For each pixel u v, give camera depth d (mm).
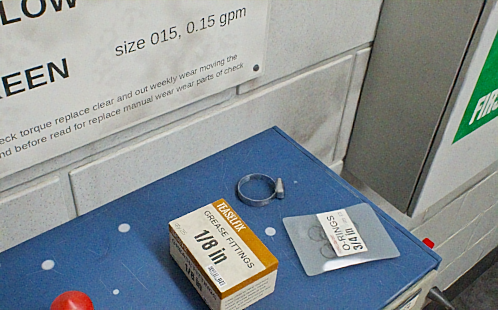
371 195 1024
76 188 534
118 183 568
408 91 716
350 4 653
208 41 526
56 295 486
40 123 456
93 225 548
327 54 680
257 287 479
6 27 392
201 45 523
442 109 684
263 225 564
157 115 538
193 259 476
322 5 620
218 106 609
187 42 510
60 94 452
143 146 562
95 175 541
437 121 697
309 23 623
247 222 566
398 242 560
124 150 549
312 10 614
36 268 505
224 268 465
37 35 410
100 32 444
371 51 743
